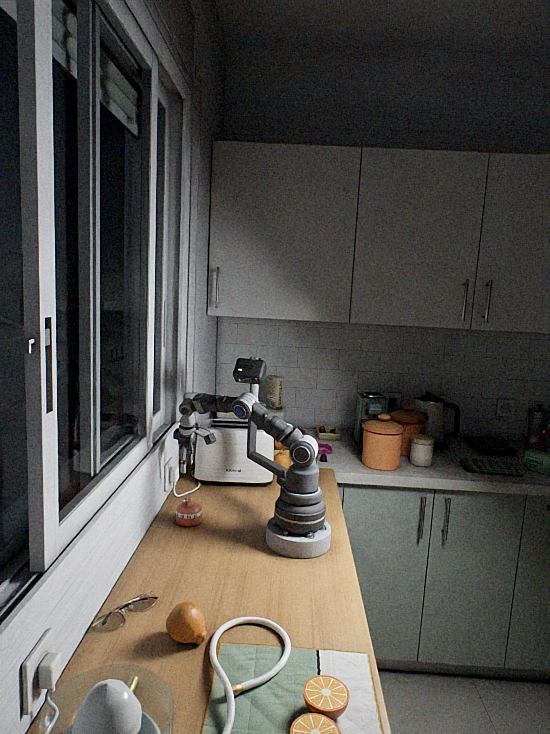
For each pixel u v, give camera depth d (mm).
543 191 2069
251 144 2085
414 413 2251
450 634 2113
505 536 2041
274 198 2113
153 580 1180
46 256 786
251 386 1625
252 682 874
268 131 2399
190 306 1854
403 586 2090
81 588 968
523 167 2058
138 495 1317
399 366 2532
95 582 1040
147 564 1245
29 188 749
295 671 921
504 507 2023
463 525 2041
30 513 825
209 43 1937
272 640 1000
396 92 2352
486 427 2560
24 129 737
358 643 1004
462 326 2161
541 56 2306
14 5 896
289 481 1334
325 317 2178
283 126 2393
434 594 2090
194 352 1811
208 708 832
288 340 2534
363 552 2074
